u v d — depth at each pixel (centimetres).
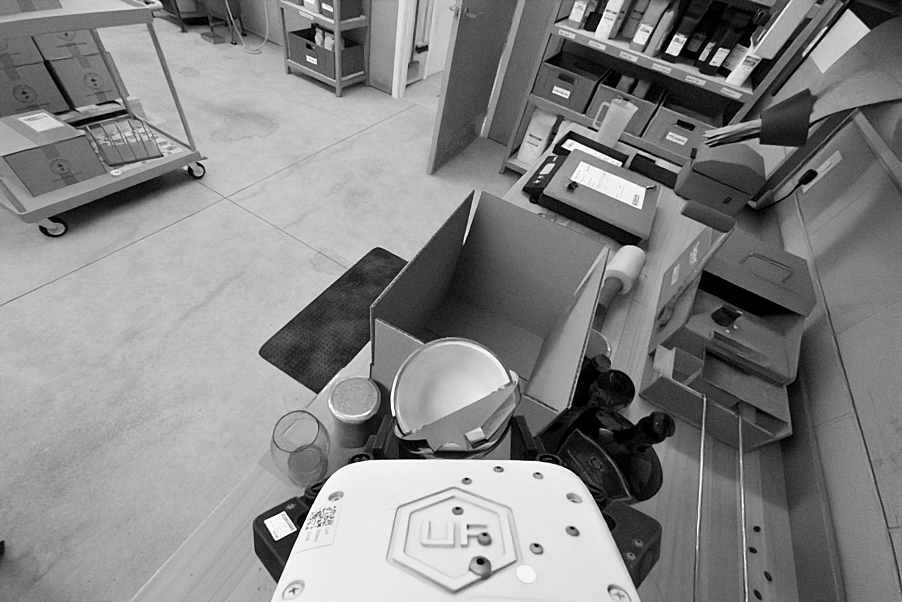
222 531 46.7
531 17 261.5
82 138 174.5
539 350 74.0
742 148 125.2
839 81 74.7
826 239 95.2
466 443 16.3
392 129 310.4
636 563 12.6
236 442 134.9
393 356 45.2
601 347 62.7
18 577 103.0
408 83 375.8
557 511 12.0
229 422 138.9
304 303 180.4
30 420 127.7
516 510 12.0
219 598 42.8
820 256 93.7
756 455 68.5
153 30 168.2
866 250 81.2
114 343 150.1
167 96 278.4
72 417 130.5
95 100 229.1
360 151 278.9
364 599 9.0
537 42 268.8
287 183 238.0
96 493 118.1
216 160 239.7
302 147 268.0
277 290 182.4
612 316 85.3
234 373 151.4
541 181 111.0
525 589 9.2
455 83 235.8
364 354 67.0
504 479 13.6
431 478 13.7
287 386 152.2
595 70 259.3
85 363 143.0
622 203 106.3
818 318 83.1
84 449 125.0
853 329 73.3
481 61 255.7
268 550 13.4
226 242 196.2
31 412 129.3
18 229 177.0
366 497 12.7
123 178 185.7
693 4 193.9
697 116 247.3
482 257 69.2
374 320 43.3
